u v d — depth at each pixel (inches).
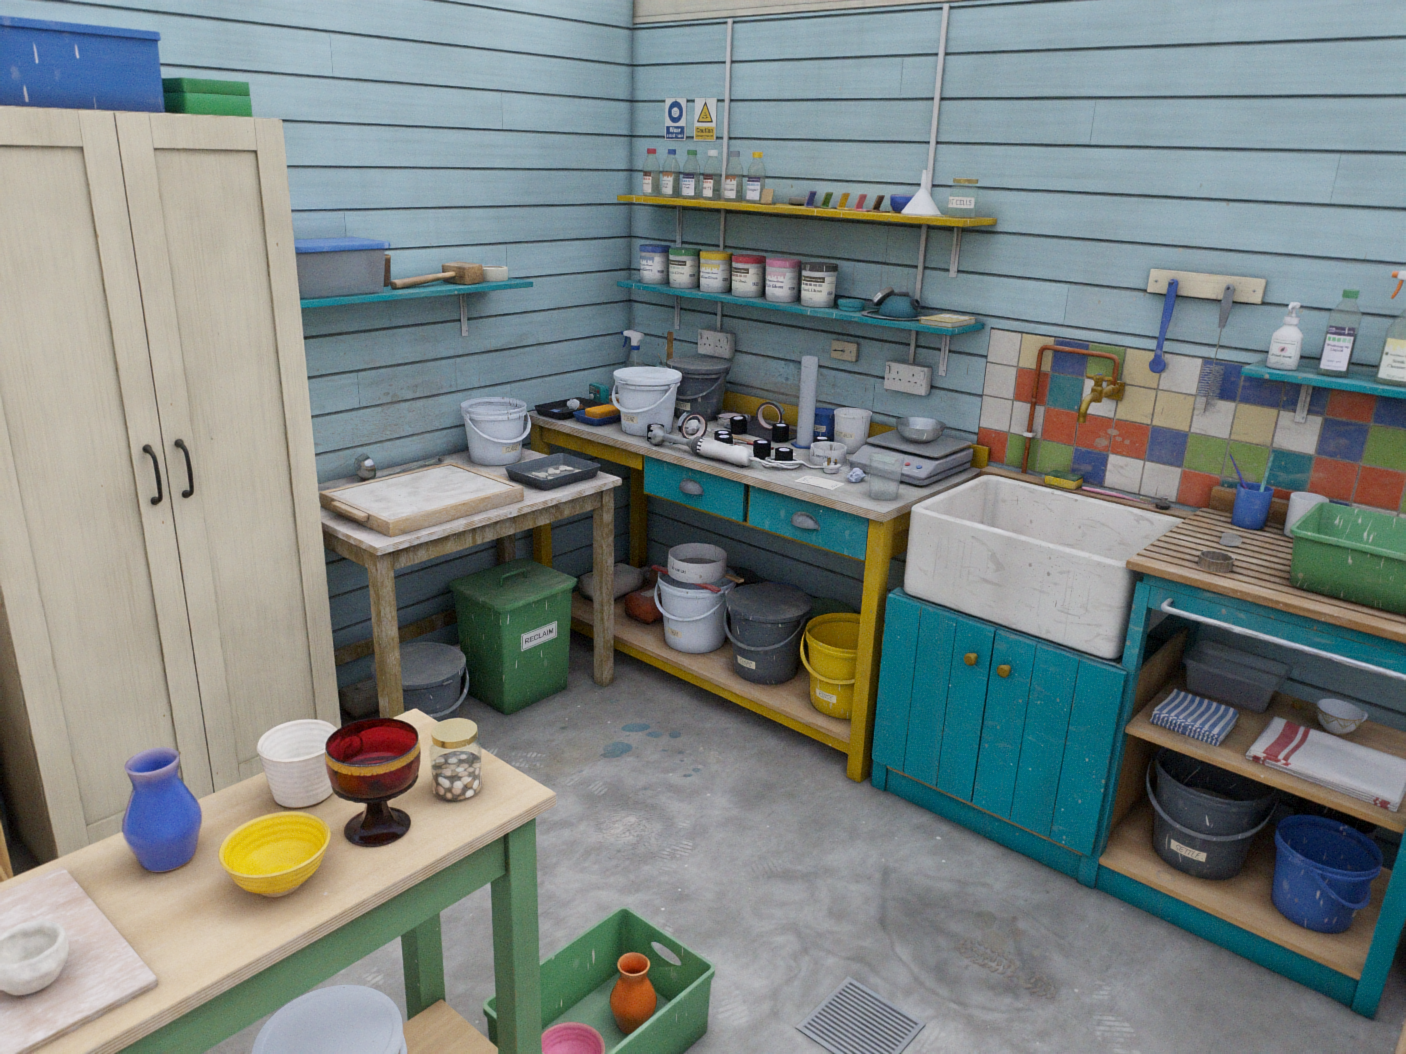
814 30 128.61
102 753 100.16
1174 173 105.54
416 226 129.36
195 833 56.84
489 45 130.88
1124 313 111.99
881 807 118.00
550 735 130.28
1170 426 111.58
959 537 106.39
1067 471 120.33
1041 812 106.62
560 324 150.77
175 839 55.68
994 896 104.31
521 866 65.12
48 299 87.43
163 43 103.29
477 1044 74.78
